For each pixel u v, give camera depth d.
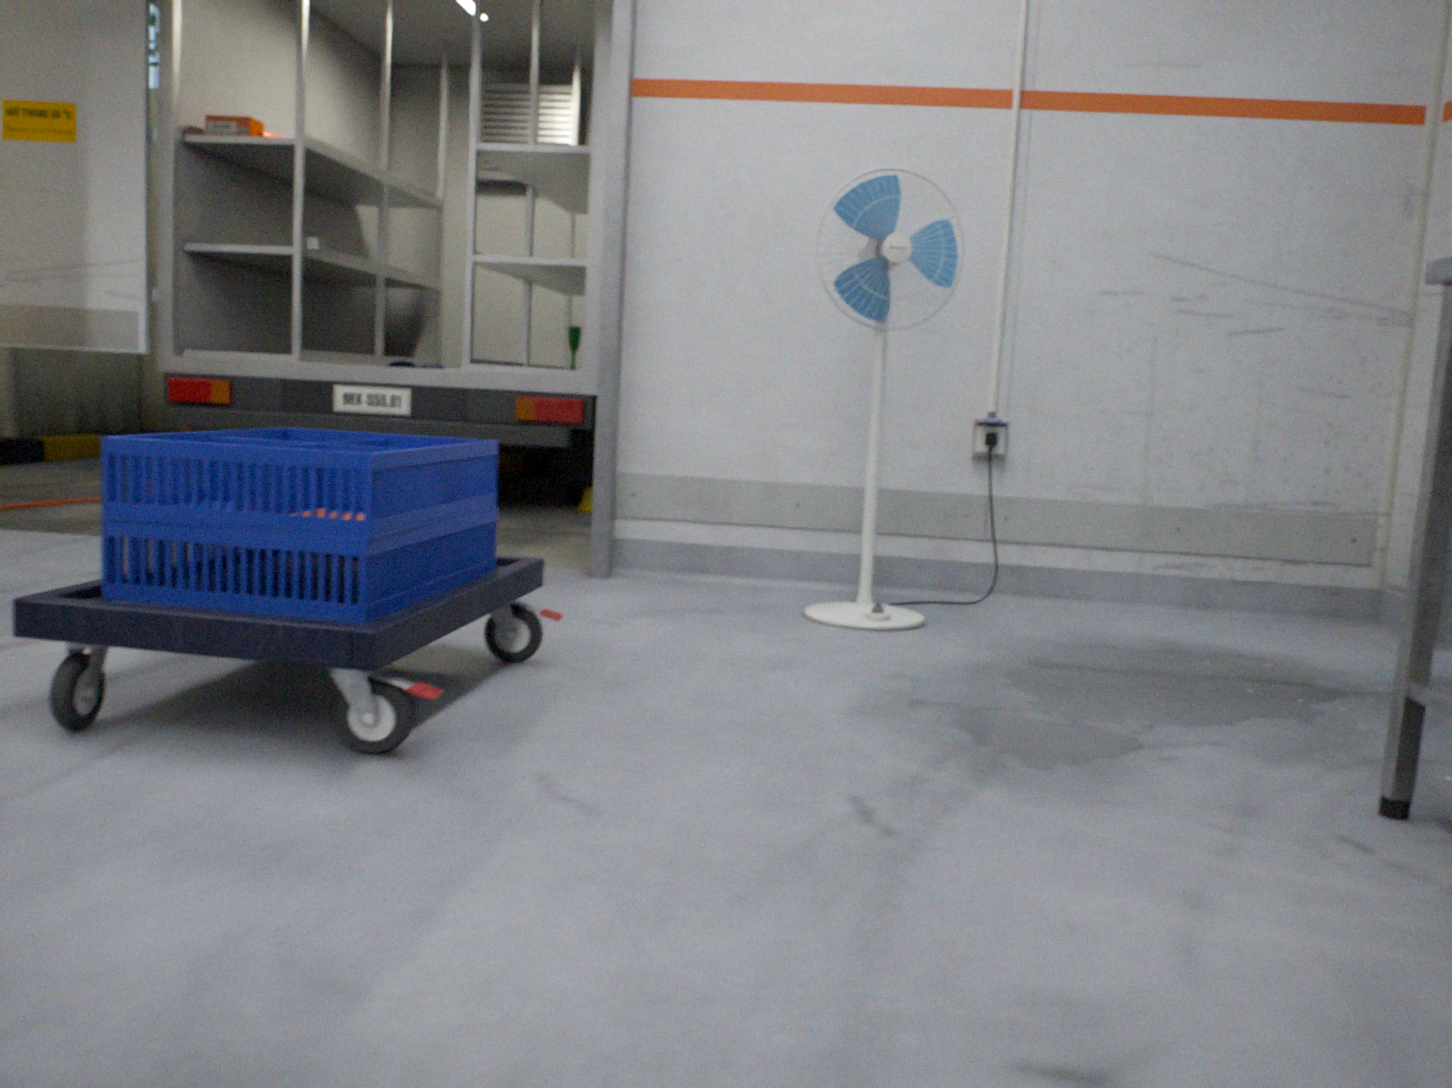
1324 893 1.576
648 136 3.698
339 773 1.843
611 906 1.429
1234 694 2.682
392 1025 1.140
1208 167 3.536
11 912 1.321
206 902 1.376
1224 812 1.880
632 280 3.757
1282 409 3.598
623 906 1.431
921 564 3.767
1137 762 2.125
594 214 4.869
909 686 2.599
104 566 2.041
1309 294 3.549
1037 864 1.629
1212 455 3.636
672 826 1.700
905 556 3.773
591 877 1.509
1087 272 3.609
